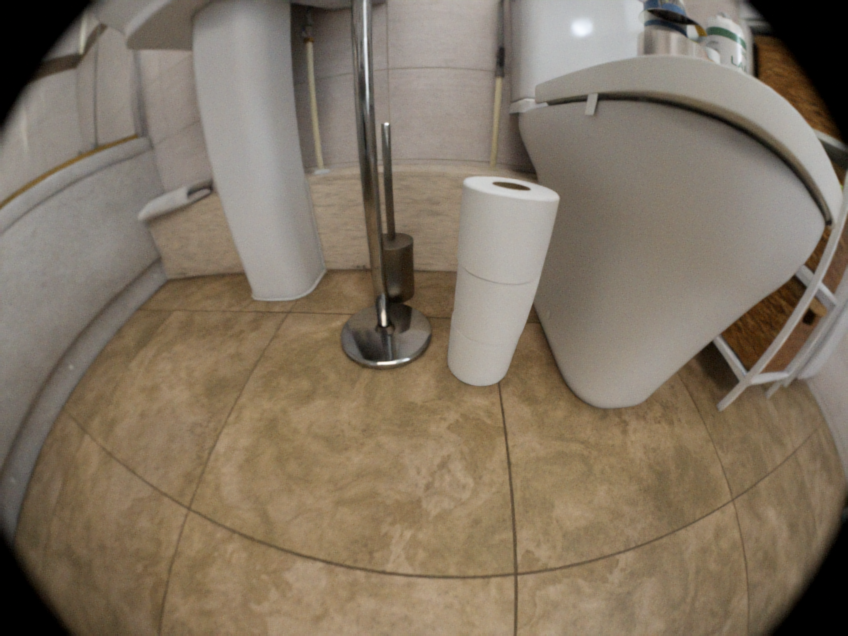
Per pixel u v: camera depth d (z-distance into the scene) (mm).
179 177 597
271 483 291
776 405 275
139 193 506
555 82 232
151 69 278
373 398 404
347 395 407
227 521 239
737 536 133
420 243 643
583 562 207
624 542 211
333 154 599
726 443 267
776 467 171
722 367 407
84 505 153
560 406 383
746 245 98
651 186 152
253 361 457
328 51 395
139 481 240
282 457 322
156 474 259
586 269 321
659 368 273
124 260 512
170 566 162
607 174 203
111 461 244
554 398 396
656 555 181
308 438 348
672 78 72
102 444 260
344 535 251
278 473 303
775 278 99
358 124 255
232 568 193
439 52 402
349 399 402
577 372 377
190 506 241
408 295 583
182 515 226
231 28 180
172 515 221
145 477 249
